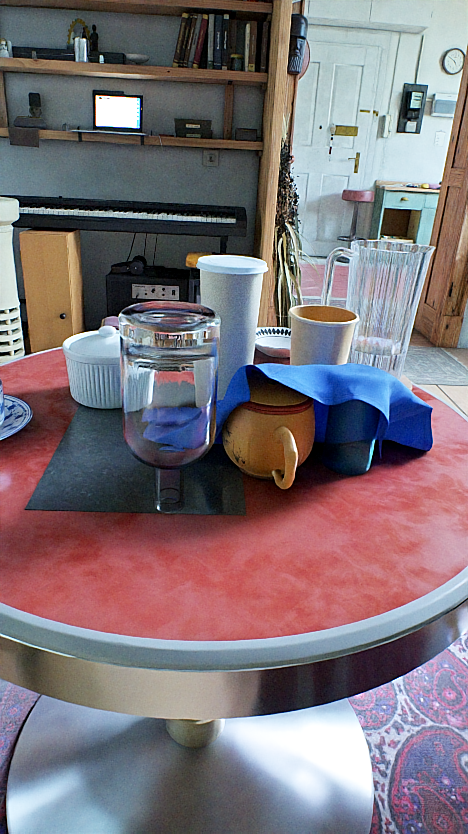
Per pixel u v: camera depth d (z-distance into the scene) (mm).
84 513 509
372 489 575
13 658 396
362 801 912
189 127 2688
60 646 377
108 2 2435
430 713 1087
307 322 665
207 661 372
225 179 2954
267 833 822
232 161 2917
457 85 5687
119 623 393
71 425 668
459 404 2570
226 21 2491
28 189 2937
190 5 2446
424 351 3269
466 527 522
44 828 836
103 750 916
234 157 2908
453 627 454
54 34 2638
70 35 2611
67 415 694
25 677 401
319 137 5828
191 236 3076
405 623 412
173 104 2790
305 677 389
